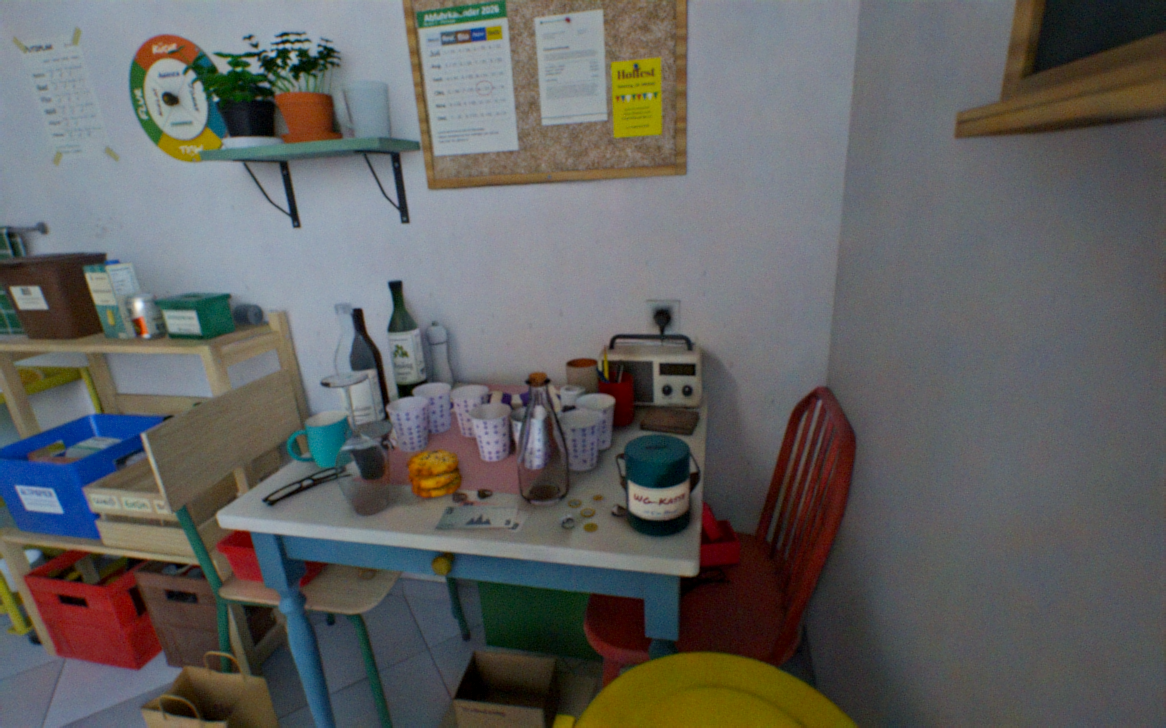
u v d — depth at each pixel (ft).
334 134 4.103
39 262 4.555
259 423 4.482
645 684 2.384
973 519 1.812
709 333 4.350
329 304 5.025
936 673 2.082
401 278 4.784
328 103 4.057
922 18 2.377
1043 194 1.459
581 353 4.641
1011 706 1.560
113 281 4.608
